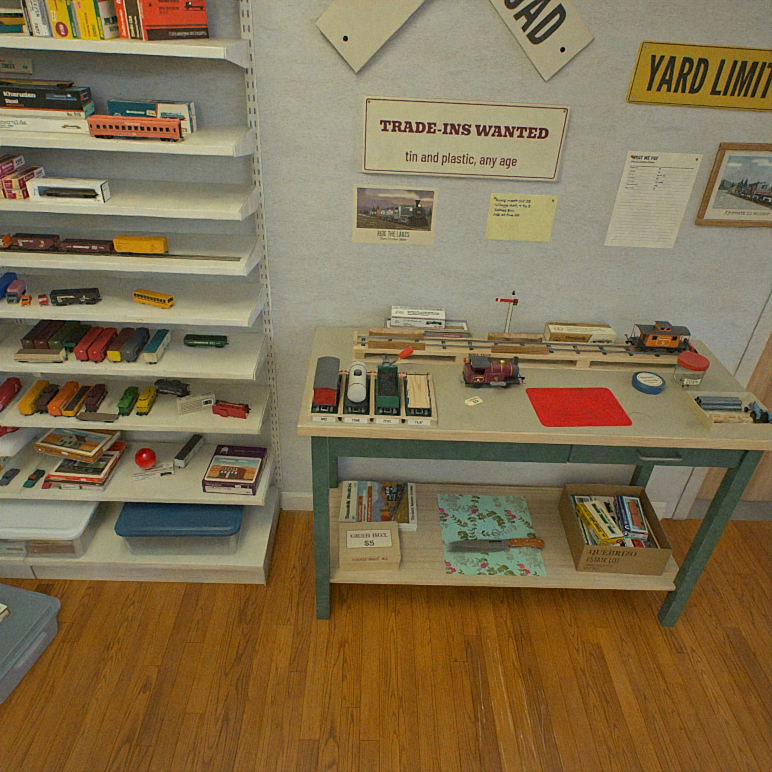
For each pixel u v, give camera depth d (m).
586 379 1.785
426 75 1.589
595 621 2.088
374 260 1.875
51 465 2.122
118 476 2.092
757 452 1.644
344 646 1.966
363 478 2.383
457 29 1.531
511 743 1.736
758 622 2.116
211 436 2.256
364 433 1.551
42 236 1.605
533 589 2.188
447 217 1.801
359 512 2.159
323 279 1.909
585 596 2.173
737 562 2.339
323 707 1.797
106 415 1.903
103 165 1.708
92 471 2.012
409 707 1.809
